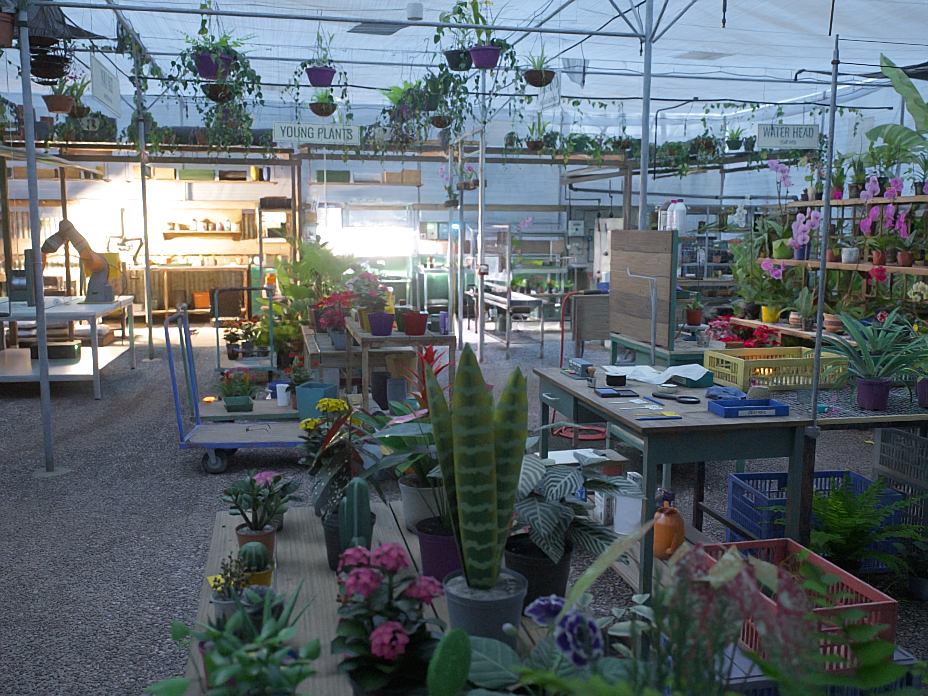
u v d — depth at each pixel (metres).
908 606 3.510
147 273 9.695
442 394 1.504
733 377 3.754
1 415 6.923
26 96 5.024
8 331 10.755
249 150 10.851
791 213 8.964
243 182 13.801
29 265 5.106
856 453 5.912
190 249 14.143
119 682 2.892
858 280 8.721
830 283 9.352
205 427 5.656
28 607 3.455
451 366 5.569
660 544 3.256
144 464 5.543
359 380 8.395
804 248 8.136
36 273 5.161
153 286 14.199
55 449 5.896
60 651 3.100
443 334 5.568
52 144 10.381
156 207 13.950
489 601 1.436
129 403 7.450
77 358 8.380
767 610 0.903
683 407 3.091
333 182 14.088
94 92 6.963
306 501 4.809
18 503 4.751
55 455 5.749
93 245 13.832
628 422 2.879
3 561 3.923
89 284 8.205
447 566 1.782
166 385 8.291
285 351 9.301
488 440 1.411
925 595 3.535
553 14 7.767
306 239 11.509
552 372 3.829
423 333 5.564
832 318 7.359
